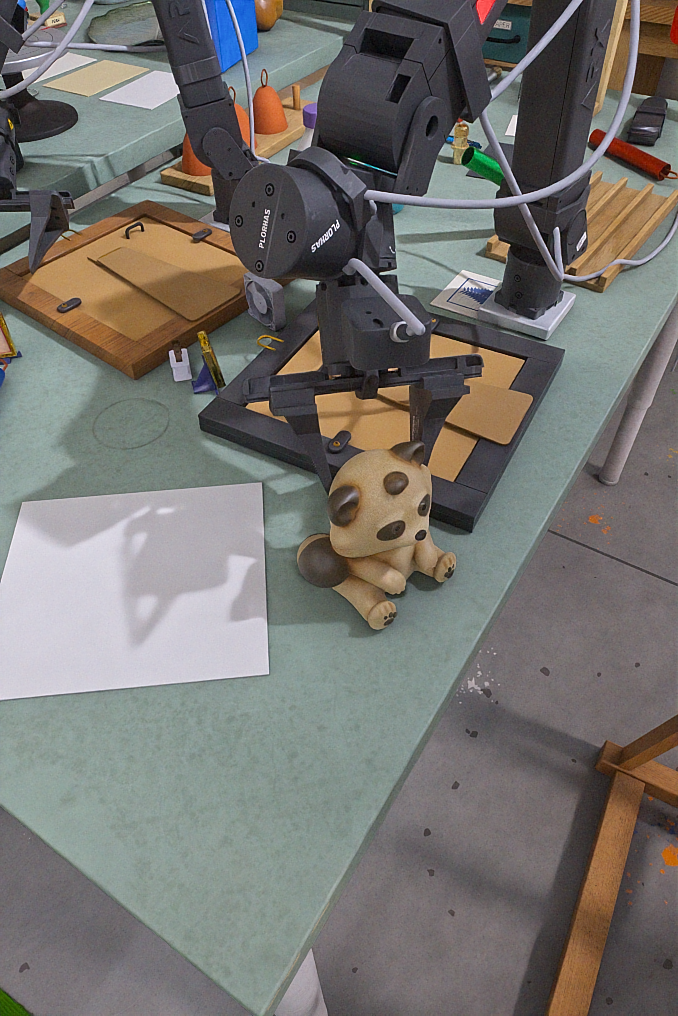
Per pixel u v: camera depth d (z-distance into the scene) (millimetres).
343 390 490
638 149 1001
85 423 667
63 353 743
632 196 938
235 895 396
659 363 1441
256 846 413
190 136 798
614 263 799
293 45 1283
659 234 884
